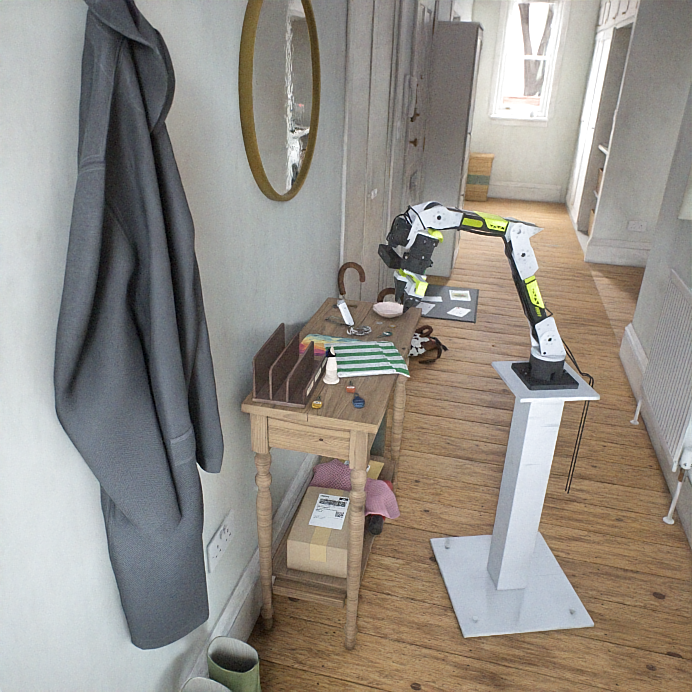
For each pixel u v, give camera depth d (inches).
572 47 290.57
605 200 211.69
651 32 189.54
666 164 202.85
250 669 56.52
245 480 66.88
